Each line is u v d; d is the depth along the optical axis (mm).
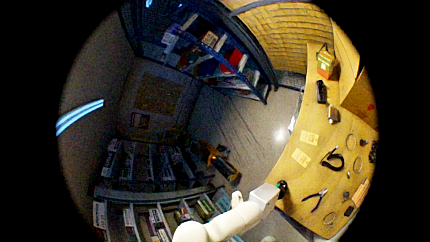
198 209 1067
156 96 2140
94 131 562
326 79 176
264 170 1159
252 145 1375
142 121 2154
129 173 890
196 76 1324
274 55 576
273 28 285
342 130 133
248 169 1347
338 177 112
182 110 2827
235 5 196
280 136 1079
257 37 459
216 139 1984
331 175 146
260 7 152
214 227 145
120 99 1483
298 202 224
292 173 289
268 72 890
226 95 1967
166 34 404
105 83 587
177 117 2819
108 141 1157
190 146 1667
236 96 1754
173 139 3032
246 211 168
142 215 699
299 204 216
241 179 1396
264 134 1259
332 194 108
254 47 593
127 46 632
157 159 2120
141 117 2094
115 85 975
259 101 1379
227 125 1819
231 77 1136
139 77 1609
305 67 464
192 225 116
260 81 1270
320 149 215
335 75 124
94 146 562
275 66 753
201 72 1261
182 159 1961
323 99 197
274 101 1189
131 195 731
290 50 412
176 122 2866
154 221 537
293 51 400
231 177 1122
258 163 1249
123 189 846
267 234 267
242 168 1427
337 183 107
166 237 419
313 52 189
